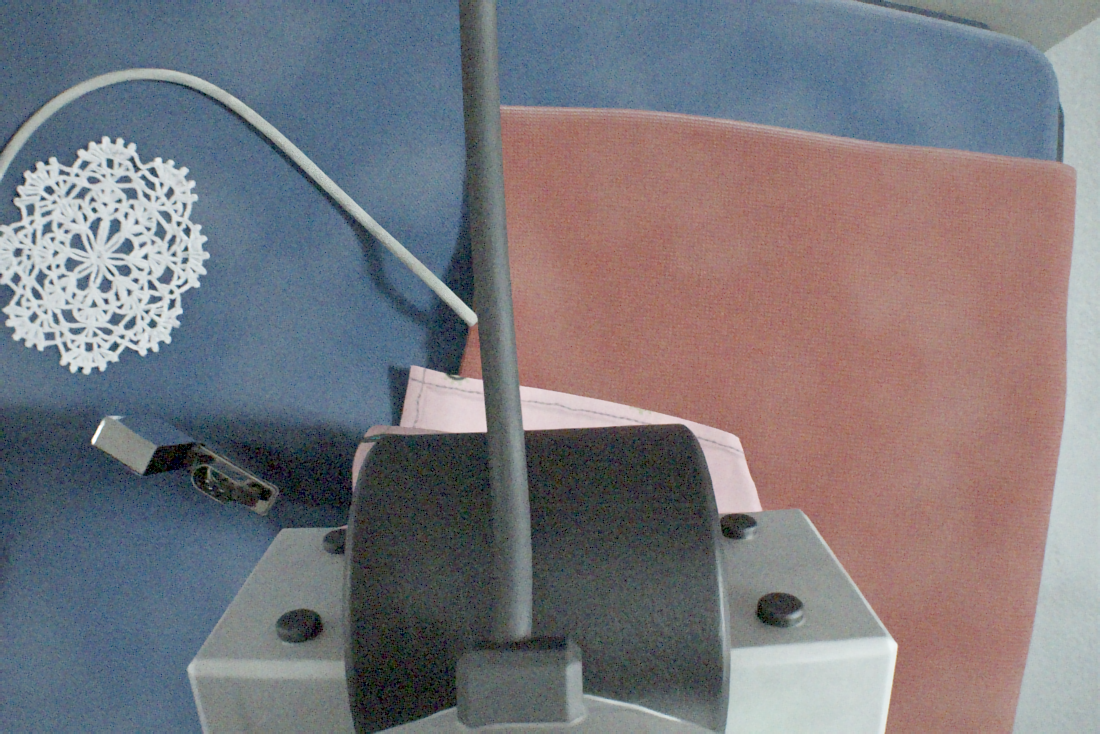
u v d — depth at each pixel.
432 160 0.337
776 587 0.104
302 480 0.329
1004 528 0.326
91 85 0.333
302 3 0.340
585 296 0.333
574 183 0.335
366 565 0.090
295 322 0.332
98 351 0.329
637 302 0.334
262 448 0.329
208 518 0.327
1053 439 0.328
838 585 0.103
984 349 0.333
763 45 0.341
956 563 0.327
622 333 0.333
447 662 0.087
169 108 0.337
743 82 0.340
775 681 0.091
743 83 0.340
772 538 0.117
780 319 0.334
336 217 0.335
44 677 0.323
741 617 0.097
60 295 0.330
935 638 0.325
